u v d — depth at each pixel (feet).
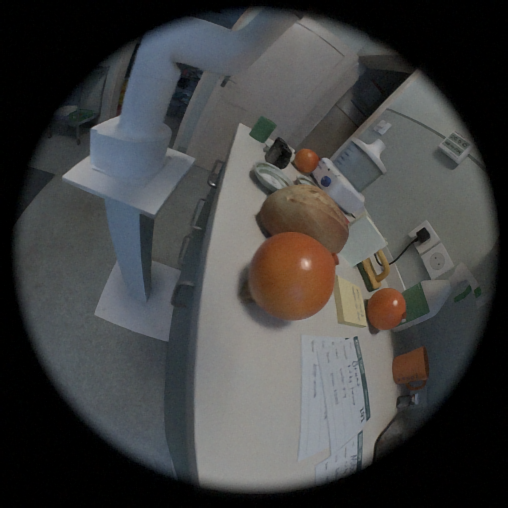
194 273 1.176
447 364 0.564
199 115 4.463
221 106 3.991
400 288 1.254
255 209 0.796
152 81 0.404
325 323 0.635
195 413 0.257
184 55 0.360
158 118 0.612
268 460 0.224
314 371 0.472
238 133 1.368
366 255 0.957
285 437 0.292
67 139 2.764
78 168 0.560
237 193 0.792
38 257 1.497
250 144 1.328
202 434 0.226
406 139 1.375
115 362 1.773
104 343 1.827
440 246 0.959
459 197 0.789
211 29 0.269
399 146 1.489
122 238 1.191
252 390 0.356
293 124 4.435
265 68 2.994
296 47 2.315
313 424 0.343
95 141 0.525
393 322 0.671
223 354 0.383
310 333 0.567
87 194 2.793
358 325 0.712
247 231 0.682
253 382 0.372
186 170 1.042
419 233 1.142
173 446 0.683
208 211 1.573
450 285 0.653
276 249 0.401
